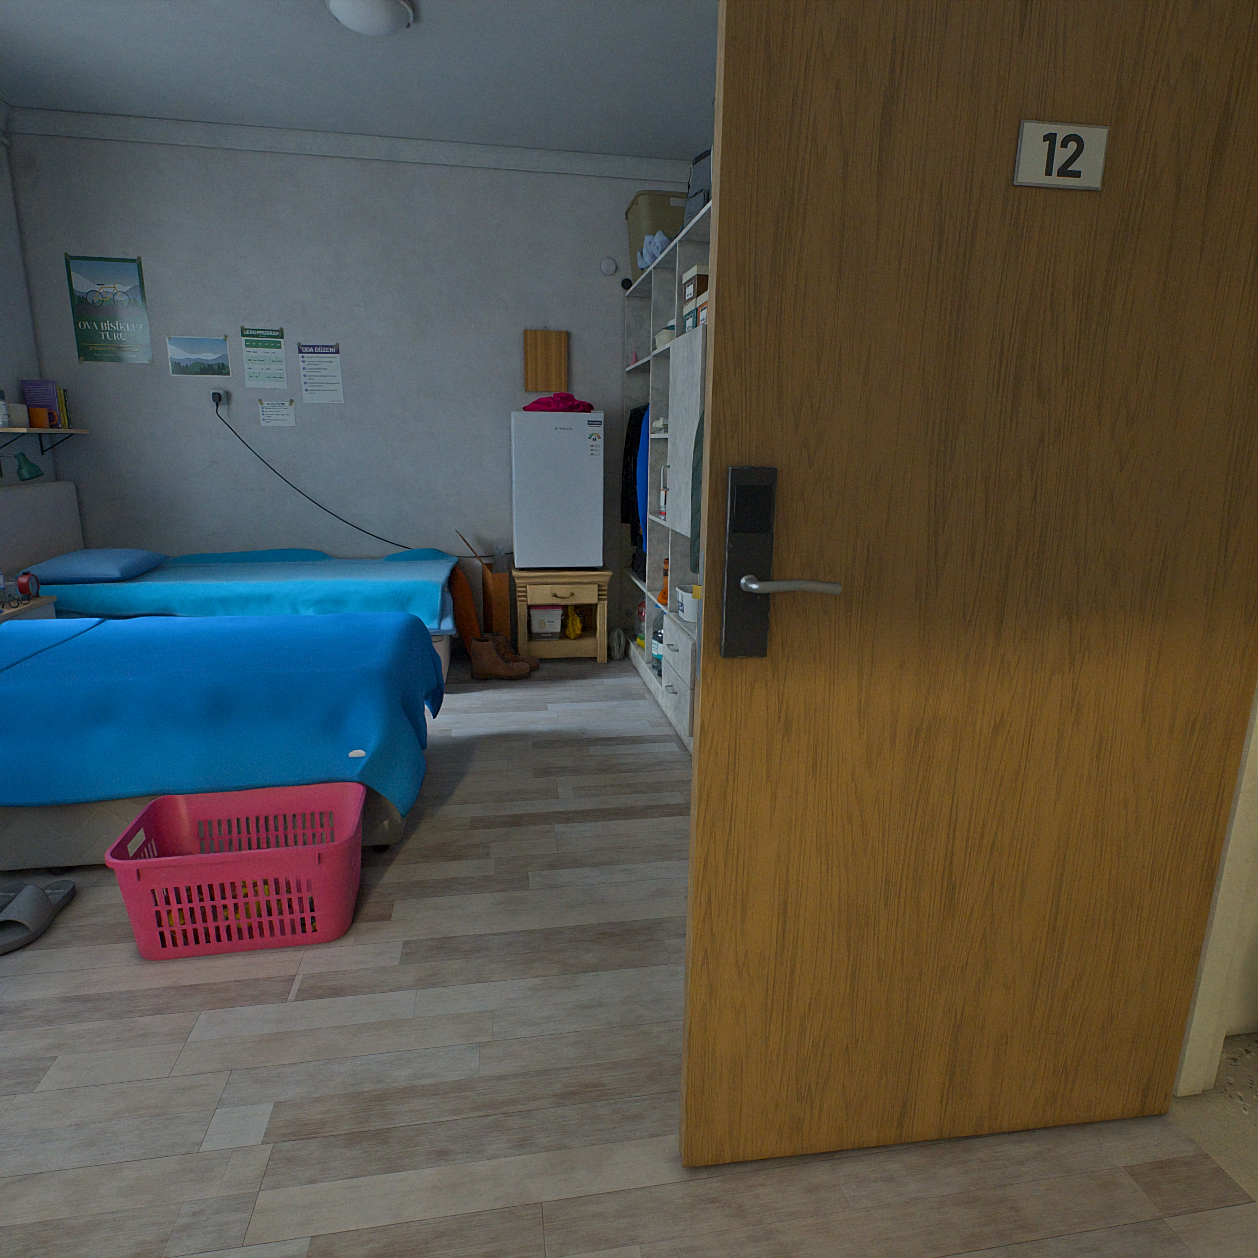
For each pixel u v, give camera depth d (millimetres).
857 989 1330
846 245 1049
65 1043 1634
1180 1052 1464
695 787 1211
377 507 4489
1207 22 1047
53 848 2191
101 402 4132
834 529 1138
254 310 4156
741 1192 1333
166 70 3322
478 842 2479
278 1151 1395
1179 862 1362
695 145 4060
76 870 2282
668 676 3485
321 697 2203
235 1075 1560
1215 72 1064
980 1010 1376
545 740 3333
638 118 3734
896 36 999
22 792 2070
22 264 3919
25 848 2178
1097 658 1247
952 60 1015
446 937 2003
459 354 4378
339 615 2972
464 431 4476
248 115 3774
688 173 4342
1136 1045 1445
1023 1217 1298
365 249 4180
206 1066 1581
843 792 1239
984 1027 1386
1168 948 1402
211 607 3585
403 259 4222
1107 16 1028
